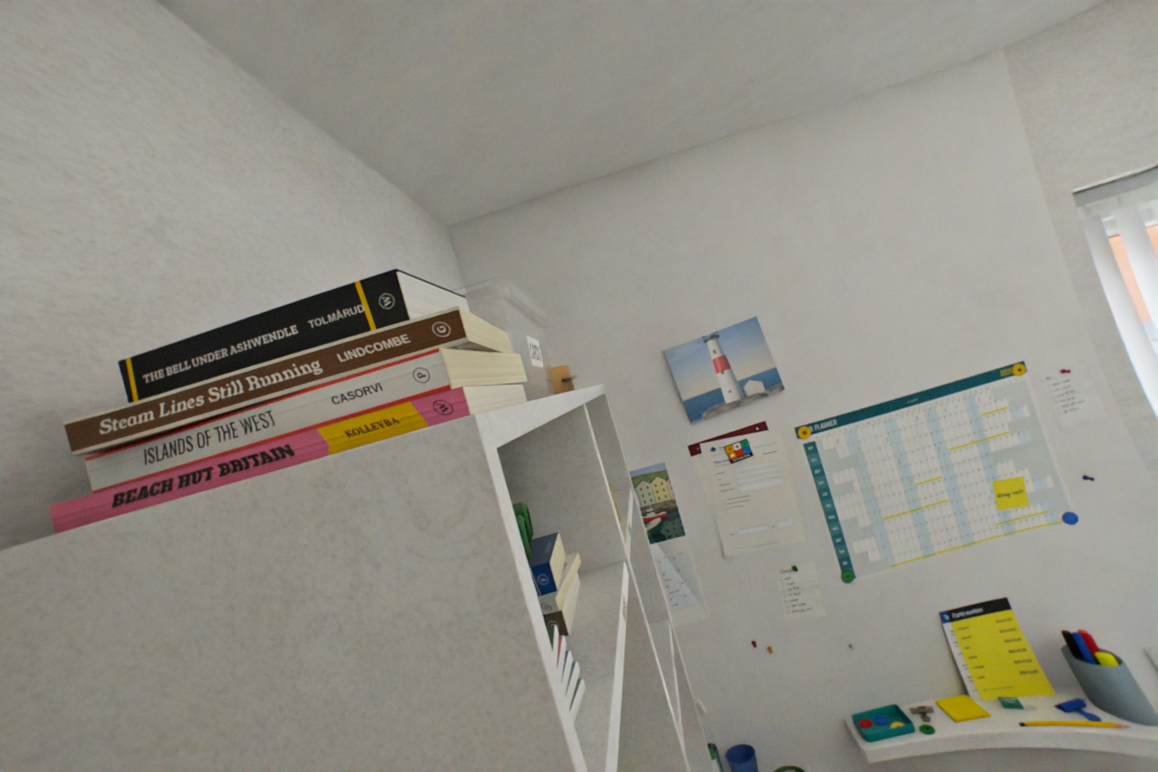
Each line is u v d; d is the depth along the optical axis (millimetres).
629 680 686
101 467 355
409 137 1086
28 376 398
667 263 1556
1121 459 1443
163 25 645
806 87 1367
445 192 1384
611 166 1522
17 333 401
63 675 274
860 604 1501
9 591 276
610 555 689
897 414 1495
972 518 1474
